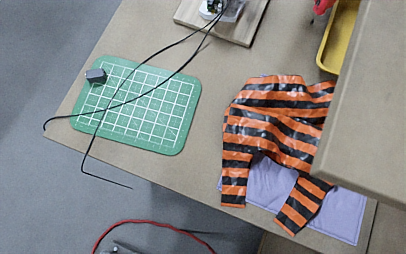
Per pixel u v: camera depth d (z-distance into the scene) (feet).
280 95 1.804
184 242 4.391
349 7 2.076
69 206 4.550
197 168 1.754
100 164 4.743
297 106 1.785
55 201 4.572
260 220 1.665
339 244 1.627
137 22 2.060
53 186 4.641
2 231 4.444
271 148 1.639
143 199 4.578
